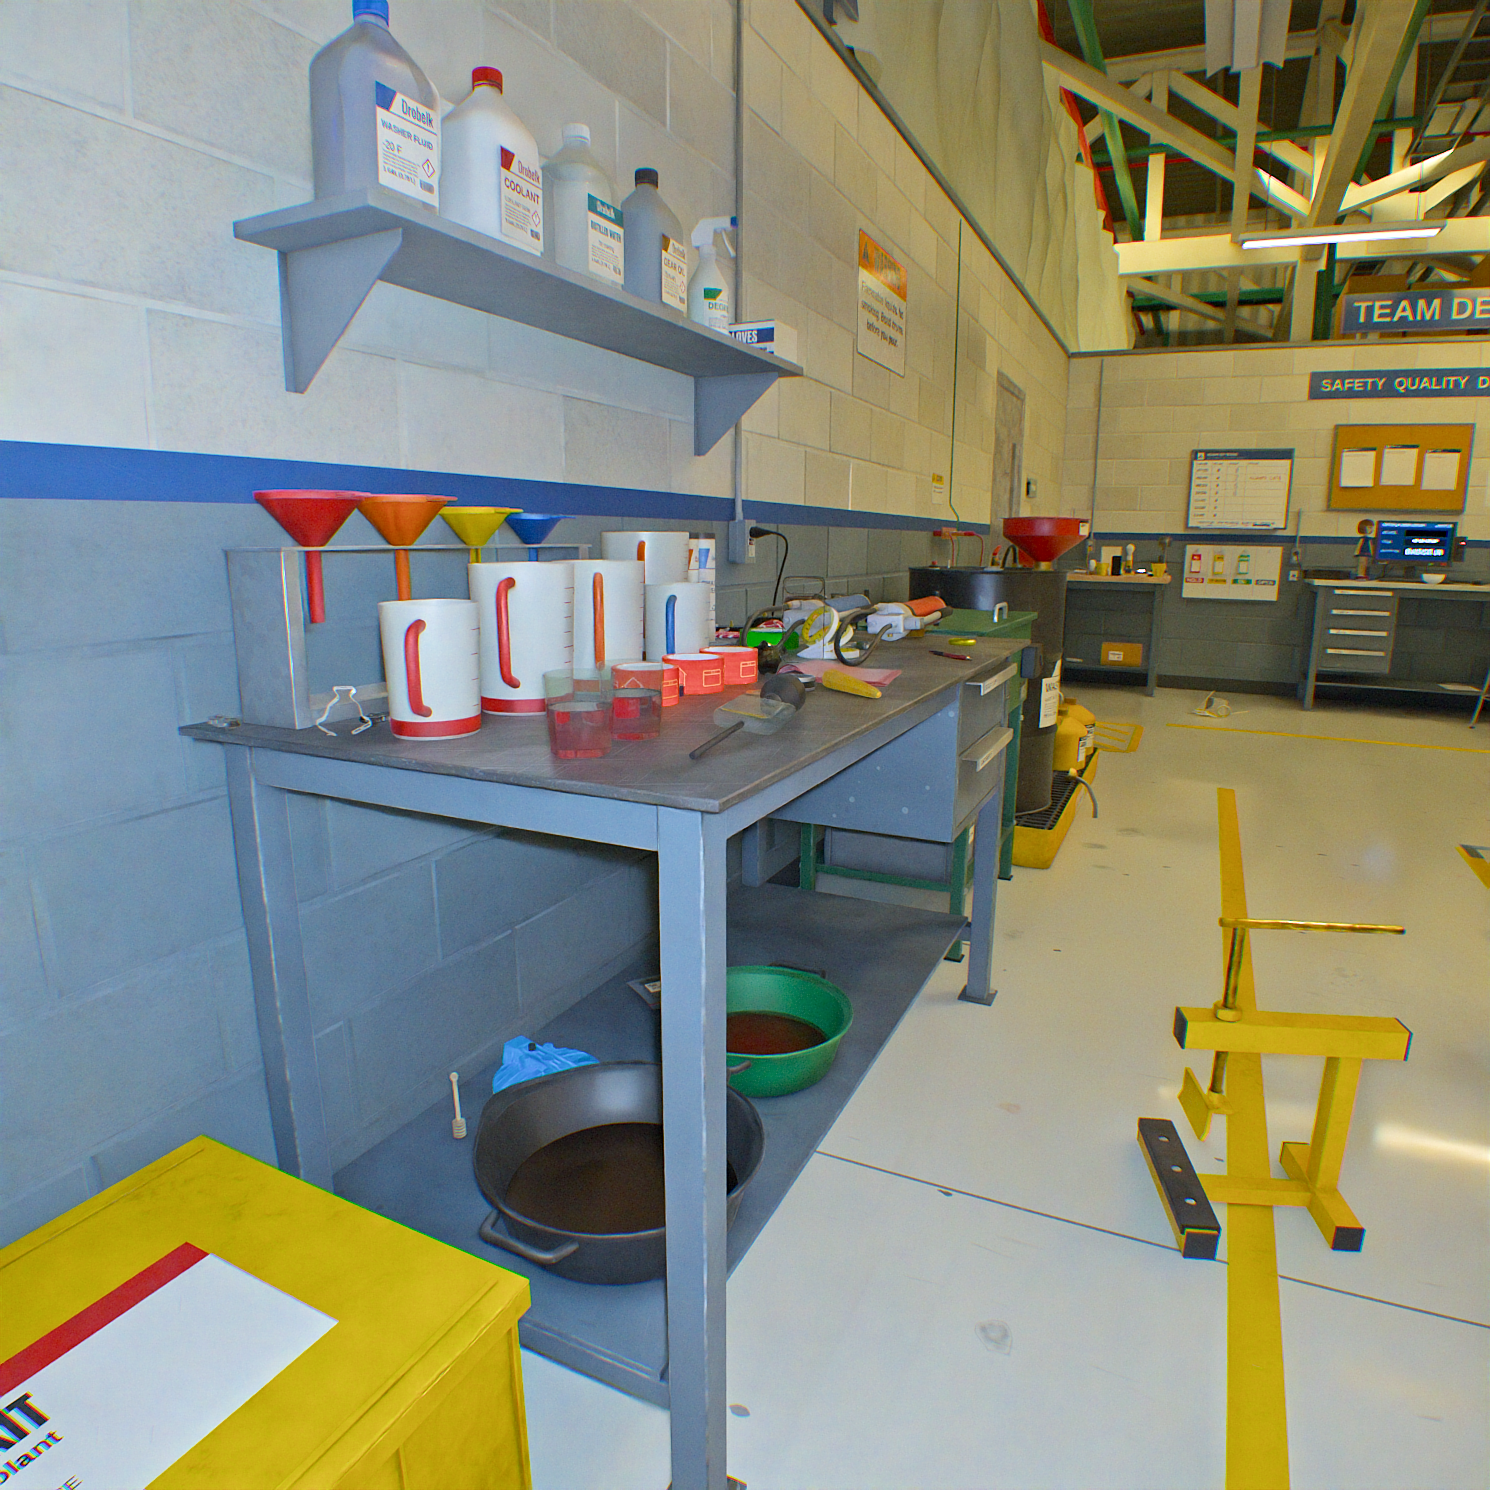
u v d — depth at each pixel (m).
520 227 1.367
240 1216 1.053
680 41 2.011
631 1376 1.070
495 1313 0.928
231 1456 0.759
